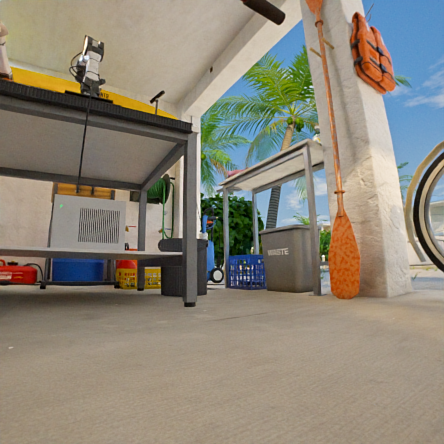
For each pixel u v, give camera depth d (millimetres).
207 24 2378
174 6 2177
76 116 998
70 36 2426
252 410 274
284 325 709
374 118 1345
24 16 2196
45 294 1449
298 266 1587
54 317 791
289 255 1637
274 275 1743
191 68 2986
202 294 1598
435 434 219
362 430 227
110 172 1751
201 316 883
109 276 2320
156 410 275
